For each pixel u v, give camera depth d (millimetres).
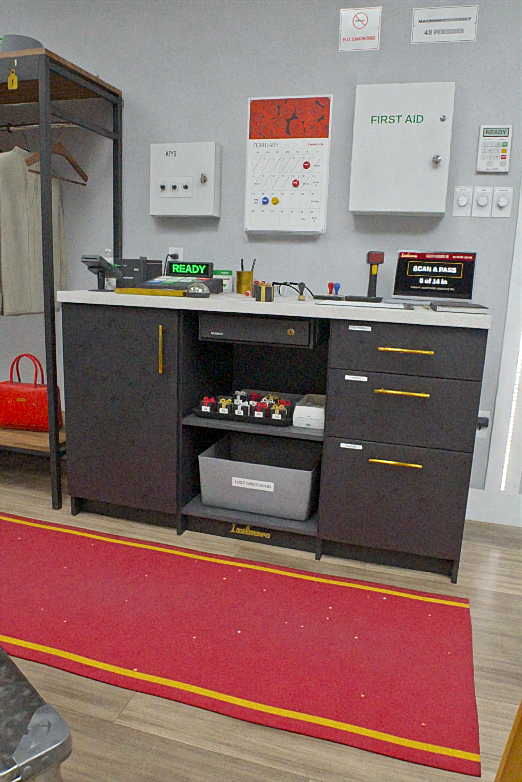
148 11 2413
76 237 2715
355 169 2155
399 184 2121
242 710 1306
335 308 1810
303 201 2374
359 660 1501
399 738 1238
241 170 2431
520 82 2071
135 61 2471
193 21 2367
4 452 3028
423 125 2058
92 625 1601
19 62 2025
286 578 1889
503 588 1887
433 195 2094
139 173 2564
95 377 2133
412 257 2262
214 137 2437
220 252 2526
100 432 2172
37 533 2123
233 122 2401
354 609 1733
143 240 2620
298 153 2342
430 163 2076
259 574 1907
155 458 2124
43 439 2411
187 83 2425
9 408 2494
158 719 1280
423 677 1440
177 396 2057
